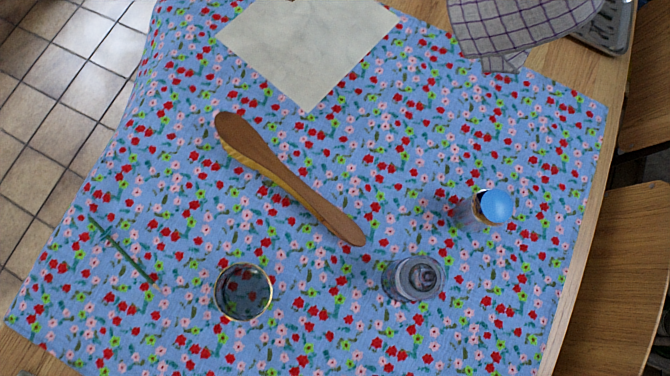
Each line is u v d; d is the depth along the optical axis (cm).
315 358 59.4
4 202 143.1
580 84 74.0
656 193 63.7
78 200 67.4
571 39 77.3
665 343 85.7
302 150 69.9
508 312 61.1
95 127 152.5
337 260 64.0
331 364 59.1
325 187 67.8
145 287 62.8
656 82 80.0
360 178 68.3
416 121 71.5
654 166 124.8
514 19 39.7
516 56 43.9
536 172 68.3
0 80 159.4
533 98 72.9
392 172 68.6
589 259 72.7
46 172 146.7
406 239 64.9
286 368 59.0
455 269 63.3
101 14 169.0
